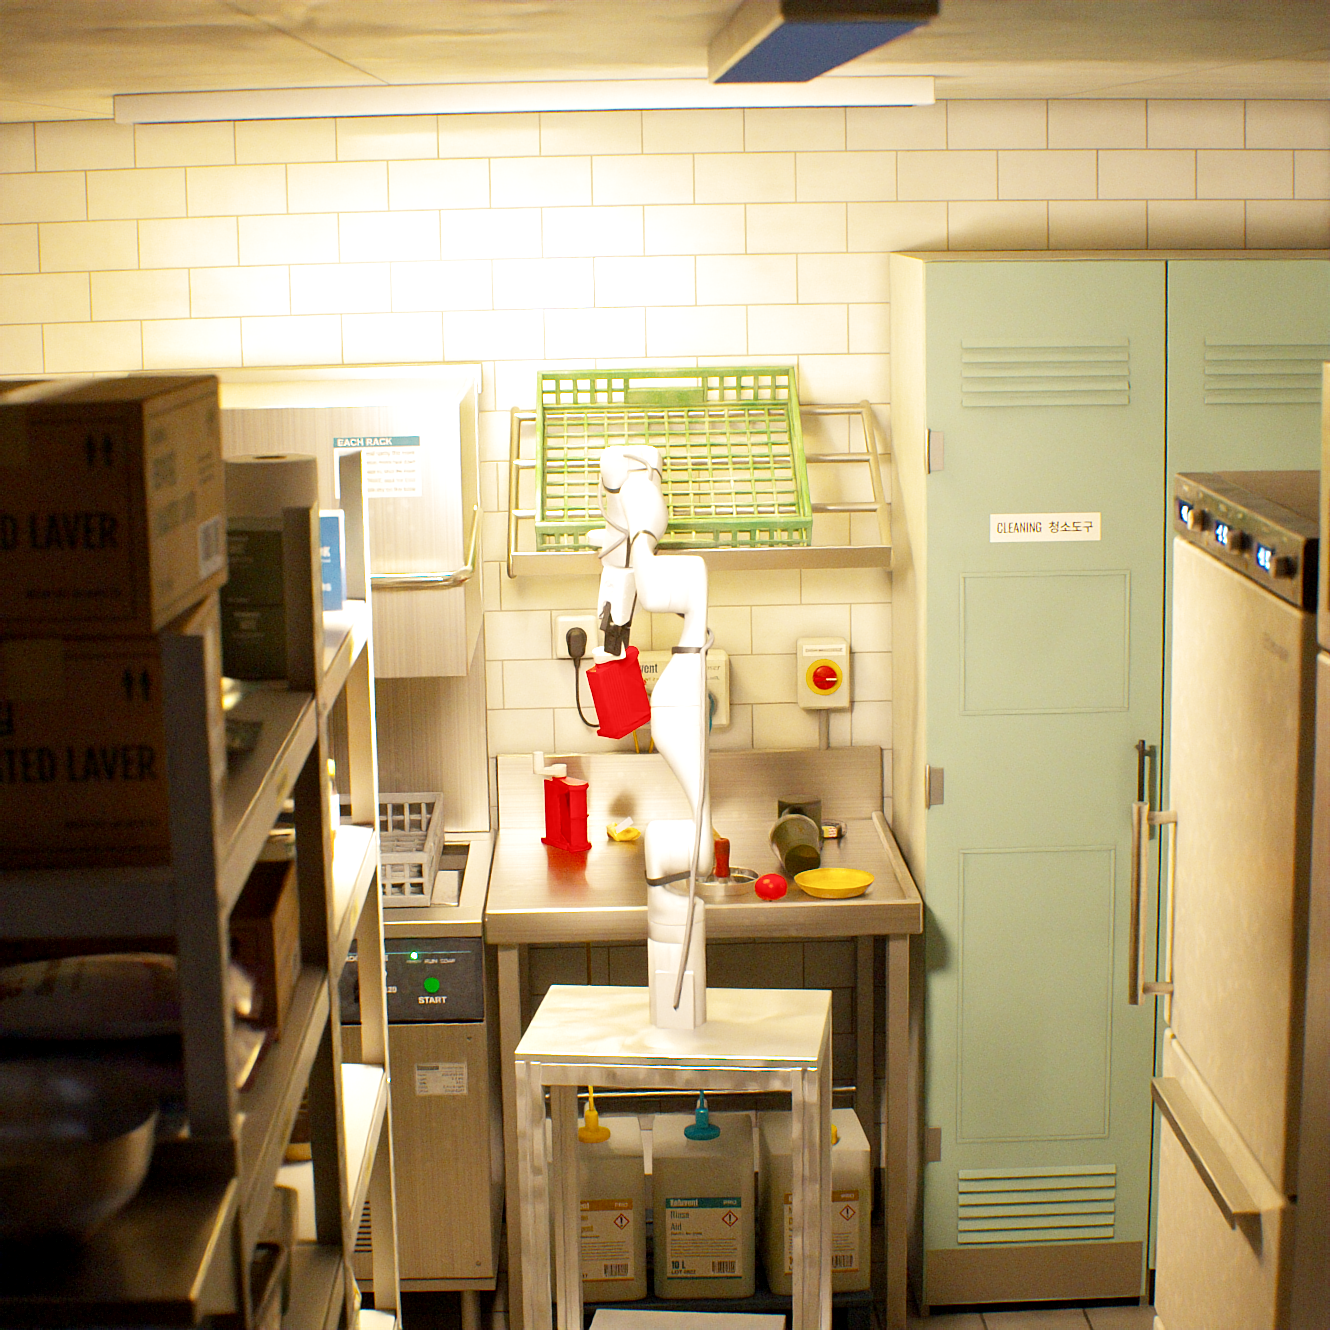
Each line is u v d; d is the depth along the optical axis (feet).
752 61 8.361
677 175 17.259
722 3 7.805
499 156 17.220
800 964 18.197
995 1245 16.618
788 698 17.873
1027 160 17.274
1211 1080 11.177
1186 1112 11.448
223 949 7.076
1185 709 11.604
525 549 17.672
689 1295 16.426
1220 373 15.663
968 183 17.295
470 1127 15.954
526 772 17.853
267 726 9.037
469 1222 16.061
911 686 16.705
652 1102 18.353
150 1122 6.545
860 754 17.867
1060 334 15.629
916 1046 16.780
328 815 9.854
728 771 17.873
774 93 13.292
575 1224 15.026
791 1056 13.615
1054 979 16.317
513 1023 15.888
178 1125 7.481
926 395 15.681
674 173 17.257
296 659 9.680
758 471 17.605
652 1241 17.377
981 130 17.236
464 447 15.628
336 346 17.418
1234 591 10.633
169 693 6.924
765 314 17.426
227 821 7.681
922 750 16.189
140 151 17.174
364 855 11.488
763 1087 13.641
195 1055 7.096
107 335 17.380
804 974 18.210
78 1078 6.967
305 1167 10.885
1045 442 15.740
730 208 17.302
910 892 15.869
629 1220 16.320
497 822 17.991
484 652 17.614
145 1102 6.803
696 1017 14.123
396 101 13.269
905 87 13.295
